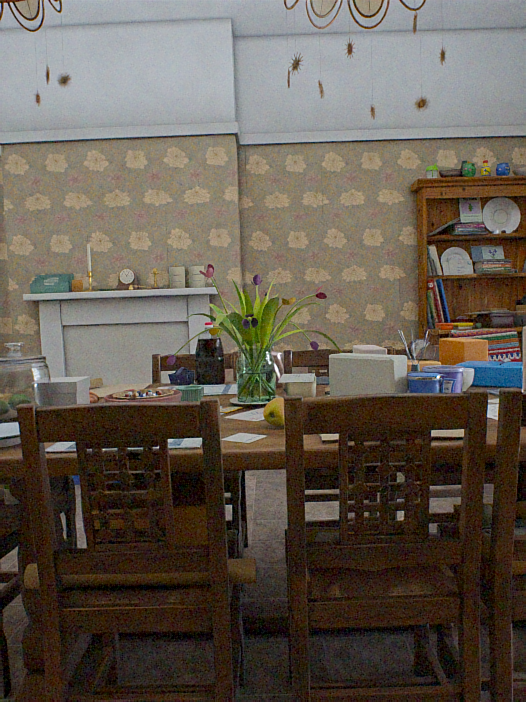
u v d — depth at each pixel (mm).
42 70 3565
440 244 3833
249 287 3905
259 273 3897
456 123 3812
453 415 1052
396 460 1134
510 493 1078
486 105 3801
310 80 3799
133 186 3614
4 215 3881
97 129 3567
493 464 2029
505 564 1108
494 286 3851
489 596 1144
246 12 3467
